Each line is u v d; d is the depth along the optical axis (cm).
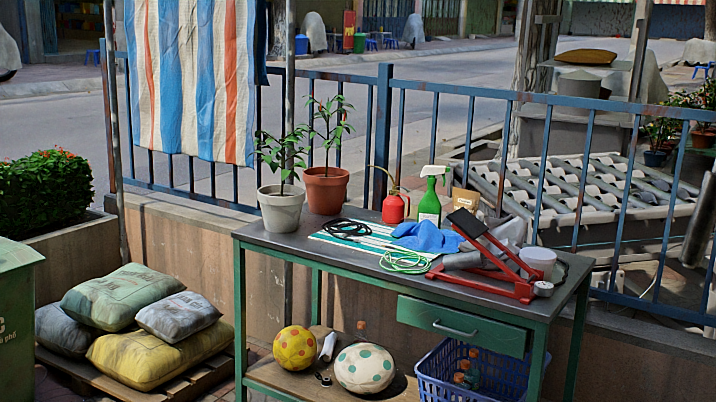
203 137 275.3
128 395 241.8
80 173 318.4
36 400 251.9
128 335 250.1
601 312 227.3
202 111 272.2
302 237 217.4
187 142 284.0
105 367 246.7
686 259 83.6
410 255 202.7
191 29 267.6
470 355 220.8
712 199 80.6
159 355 243.4
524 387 222.6
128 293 257.9
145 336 249.5
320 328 269.7
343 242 212.7
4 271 222.9
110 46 296.2
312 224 230.5
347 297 271.5
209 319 261.0
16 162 306.2
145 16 280.0
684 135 197.5
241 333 229.9
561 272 196.6
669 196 266.8
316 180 235.1
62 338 259.7
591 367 223.4
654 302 212.8
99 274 329.3
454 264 188.4
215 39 261.0
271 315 296.4
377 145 252.2
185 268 319.6
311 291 281.0
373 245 211.1
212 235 304.8
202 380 257.9
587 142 212.7
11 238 298.7
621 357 217.2
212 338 263.3
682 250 84.2
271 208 216.9
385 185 257.2
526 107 418.2
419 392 206.0
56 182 308.0
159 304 254.6
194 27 267.3
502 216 267.4
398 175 252.0
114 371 243.8
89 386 257.3
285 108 273.7
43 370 272.0
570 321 223.6
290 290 272.4
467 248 189.9
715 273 251.5
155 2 273.6
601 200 271.8
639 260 247.4
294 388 227.3
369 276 195.8
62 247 308.5
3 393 236.2
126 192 344.0
